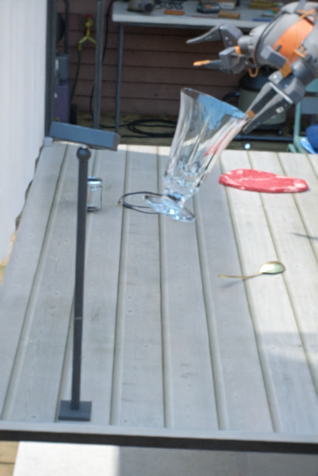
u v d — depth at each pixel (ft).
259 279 9.126
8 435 6.900
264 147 21.063
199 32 22.337
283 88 7.661
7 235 9.240
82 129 6.279
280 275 9.230
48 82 12.173
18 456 9.317
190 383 7.404
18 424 6.835
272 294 8.855
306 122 22.967
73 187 11.059
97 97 12.185
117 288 8.800
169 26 20.064
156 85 22.730
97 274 9.041
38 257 9.310
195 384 7.395
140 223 10.204
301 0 9.187
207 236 9.986
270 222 10.418
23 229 9.900
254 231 10.170
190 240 9.870
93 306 8.459
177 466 9.309
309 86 15.297
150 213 10.457
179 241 9.832
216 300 8.687
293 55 9.108
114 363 7.611
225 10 20.903
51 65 12.109
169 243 9.774
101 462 9.302
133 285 8.872
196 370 7.581
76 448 9.483
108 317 8.291
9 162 9.063
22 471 9.112
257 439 6.887
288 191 11.243
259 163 12.162
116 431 6.858
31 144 11.050
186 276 9.102
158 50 22.433
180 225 10.212
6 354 7.648
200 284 8.964
